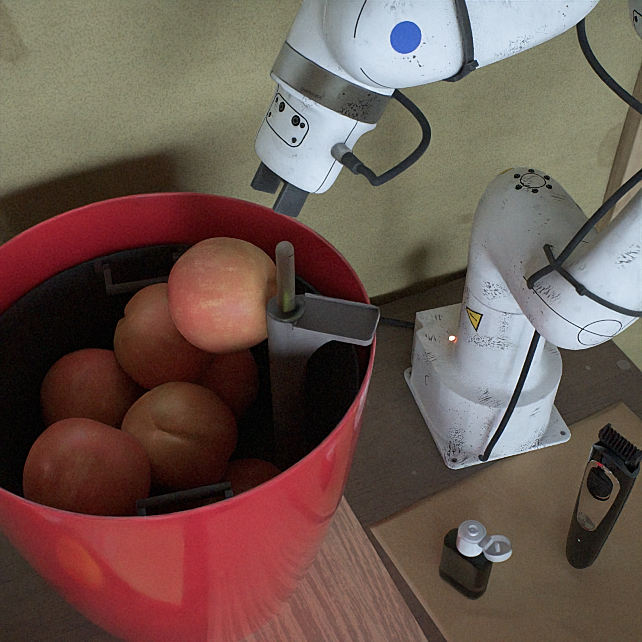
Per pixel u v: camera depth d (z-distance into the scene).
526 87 0.946
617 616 0.793
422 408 0.939
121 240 0.763
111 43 0.719
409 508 0.865
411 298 1.057
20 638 0.775
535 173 0.752
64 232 0.733
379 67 0.535
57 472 0.583
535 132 0.997
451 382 0.871
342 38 0.532
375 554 0.831
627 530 0.850
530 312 0.703
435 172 0.970
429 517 0.858
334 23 0.536
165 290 0.711
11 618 0.787
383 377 0.975
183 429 0.649
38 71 0.708
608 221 1.131
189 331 0.654
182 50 0.749
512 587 0.810
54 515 0.542
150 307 0.698
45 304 0.748
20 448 0.752
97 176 0.792
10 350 0.729
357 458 0.904
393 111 0.890
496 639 0.778
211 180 0.849
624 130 1.054
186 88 0.774
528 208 0.725
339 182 0.920
